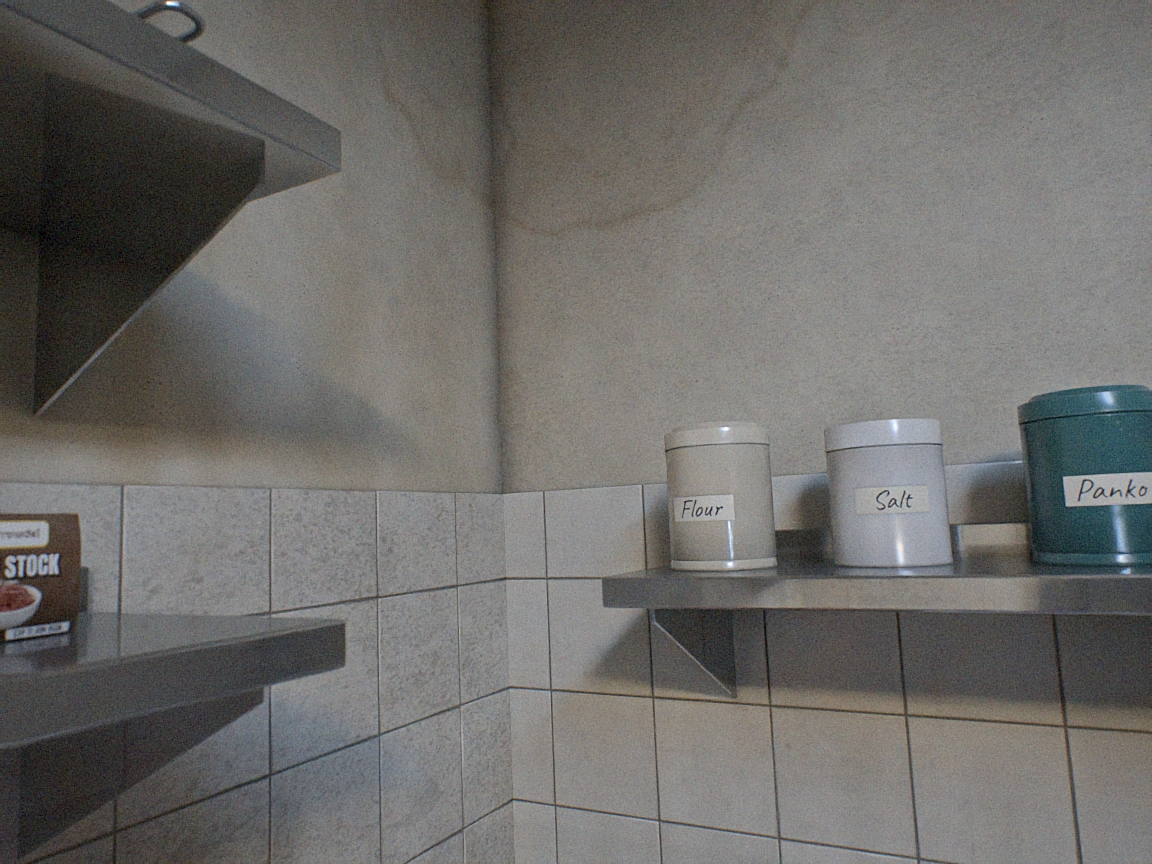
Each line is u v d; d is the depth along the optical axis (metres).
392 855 0.903
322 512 0.857
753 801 0.966
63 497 0.623
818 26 1.008
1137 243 0.830
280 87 0.864
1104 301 0.840
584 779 1.073
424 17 1.110
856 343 0.955
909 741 0.892
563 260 1.159
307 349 0.864
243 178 0.514
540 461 1.150
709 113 1.069
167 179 0.529
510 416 1.181
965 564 0.742
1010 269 0.884
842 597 0.672
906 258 0.936
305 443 0.850
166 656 0.390
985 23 0.916
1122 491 0.654
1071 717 0.821
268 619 0.510
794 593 0.691
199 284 0.752
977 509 0.877
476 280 1.165
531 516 1.145
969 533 0.871
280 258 0.842
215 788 0.716
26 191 0.538
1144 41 0.841
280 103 0.487
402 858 0.917
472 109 1.197
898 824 0.889
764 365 1.006
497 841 1.081
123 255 0.569
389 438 0.968
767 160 1.026
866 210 0.962
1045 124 0.879
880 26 0.972
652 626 1.045
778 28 1.033
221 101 0.449
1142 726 0.793
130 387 0.683
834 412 0.961
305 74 0.899
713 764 0.992
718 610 0.952
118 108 0.440
